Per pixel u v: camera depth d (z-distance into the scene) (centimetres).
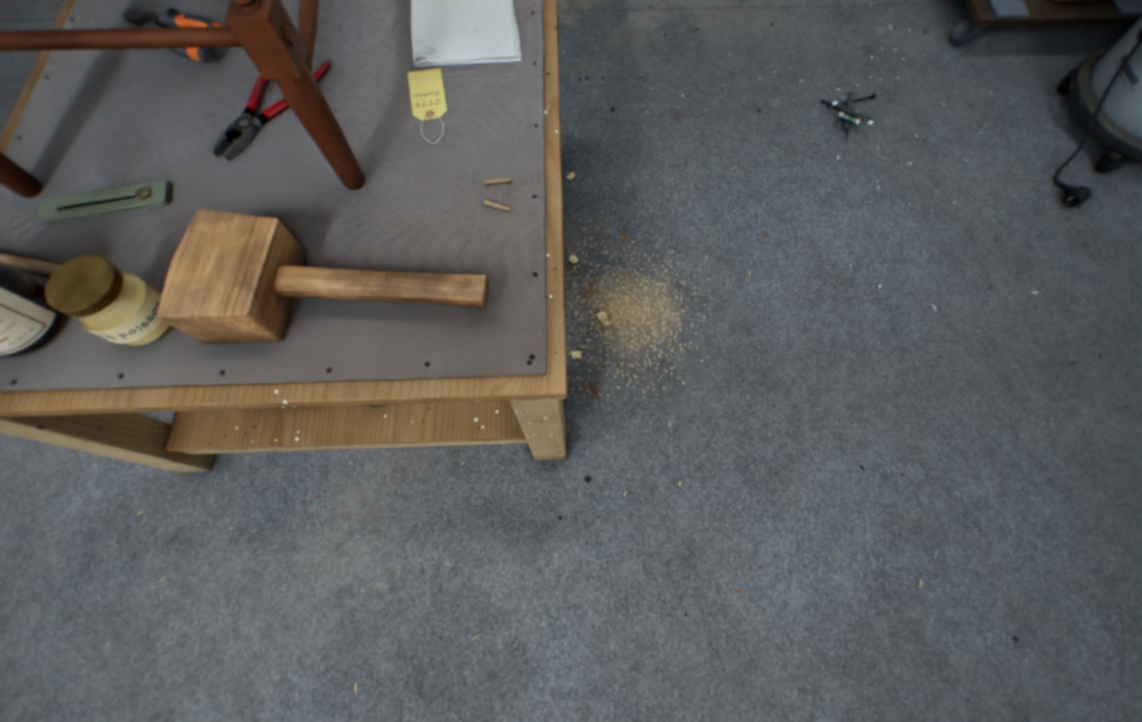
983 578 92.5
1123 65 112.6
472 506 96.4
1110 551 94.3
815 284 114.0
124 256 62.5
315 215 64.8
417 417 89.2
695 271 115.0
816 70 137.5
